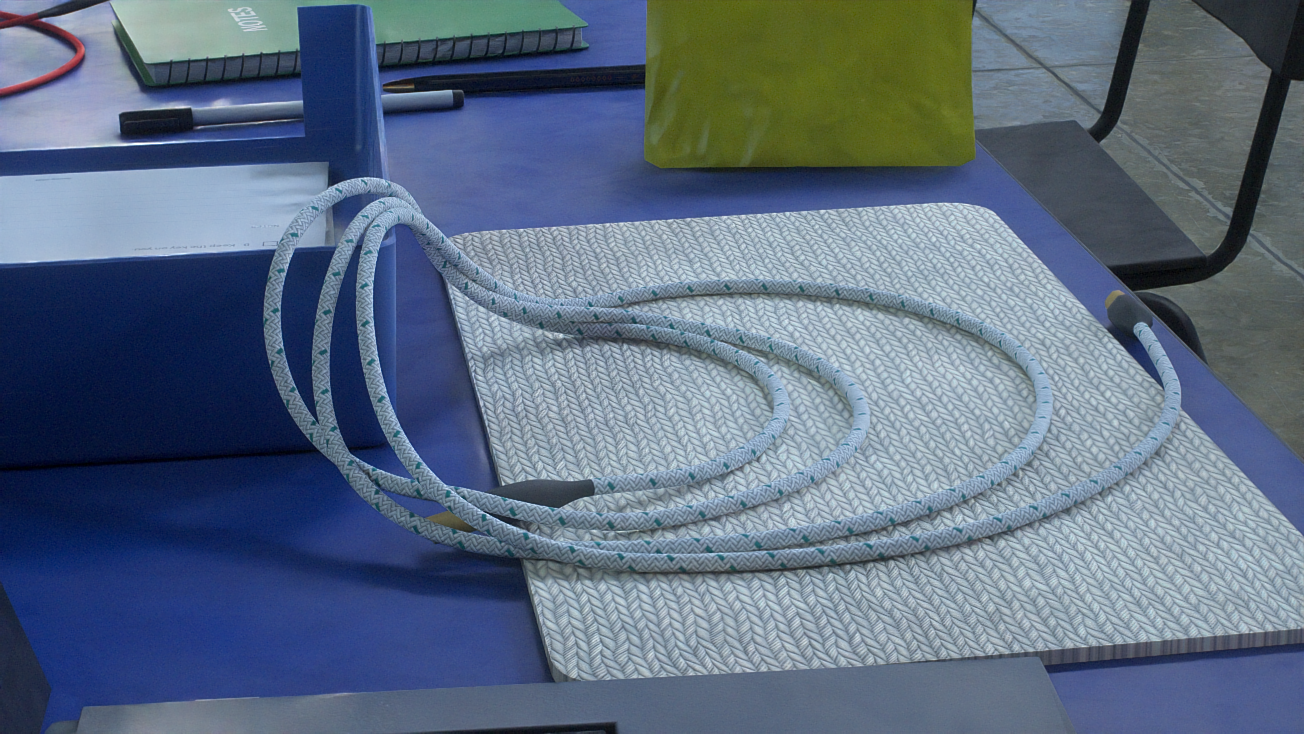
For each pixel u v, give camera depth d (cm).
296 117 124.3
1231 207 376.5
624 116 123.9
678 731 64.6
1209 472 81.7
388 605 75.2
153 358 84.2
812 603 73.7
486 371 91.4
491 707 65.9
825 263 101.6
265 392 85.0
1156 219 212.8
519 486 78.9
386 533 79.9
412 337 96.1
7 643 63.9
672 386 89.7
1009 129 239.7
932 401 87.8
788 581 75.1
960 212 107.3
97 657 72.5
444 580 76.7
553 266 102.0
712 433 85.6
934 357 91.7
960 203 108.5
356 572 77.3
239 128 123.4
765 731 64.5
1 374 83.8
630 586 75.0
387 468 84.6
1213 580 74.5
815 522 78.9
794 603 73.7
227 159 116.7
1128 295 94.6
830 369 89.4
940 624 72.3
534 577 75.7
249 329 84.2
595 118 123.7
